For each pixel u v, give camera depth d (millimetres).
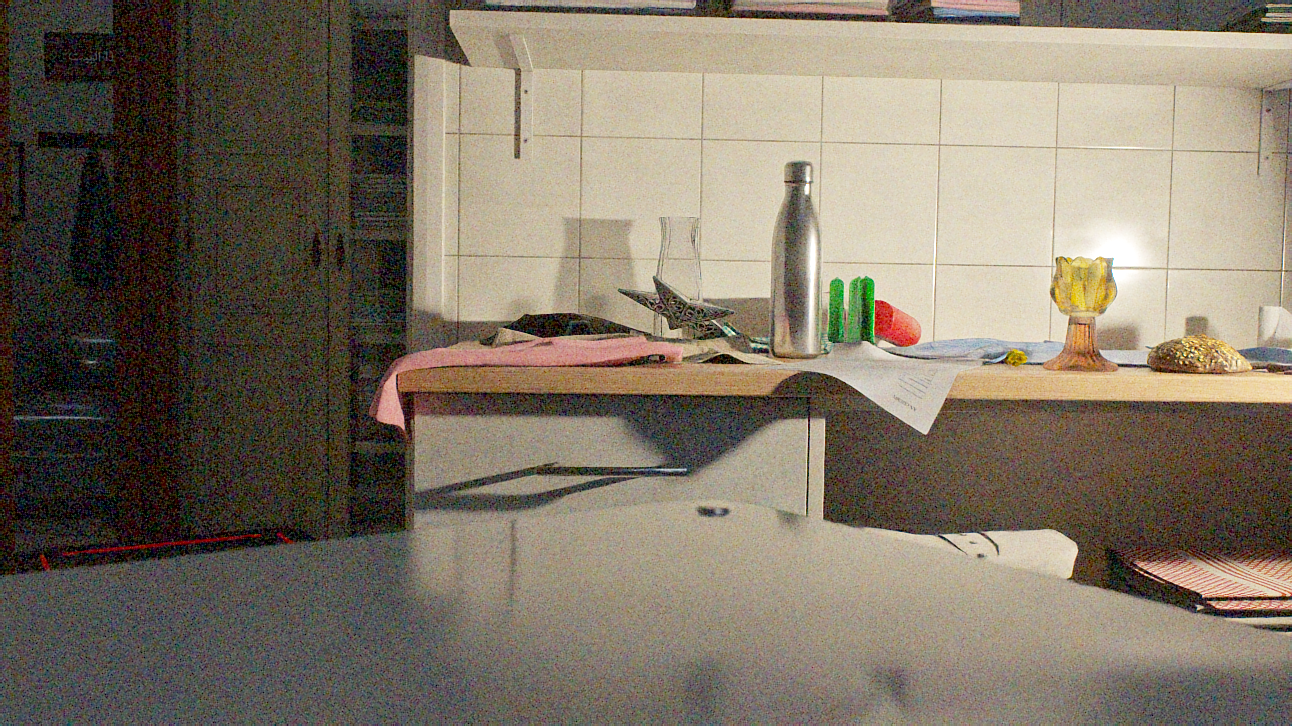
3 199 2476
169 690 204
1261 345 1837
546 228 1923
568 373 1296
